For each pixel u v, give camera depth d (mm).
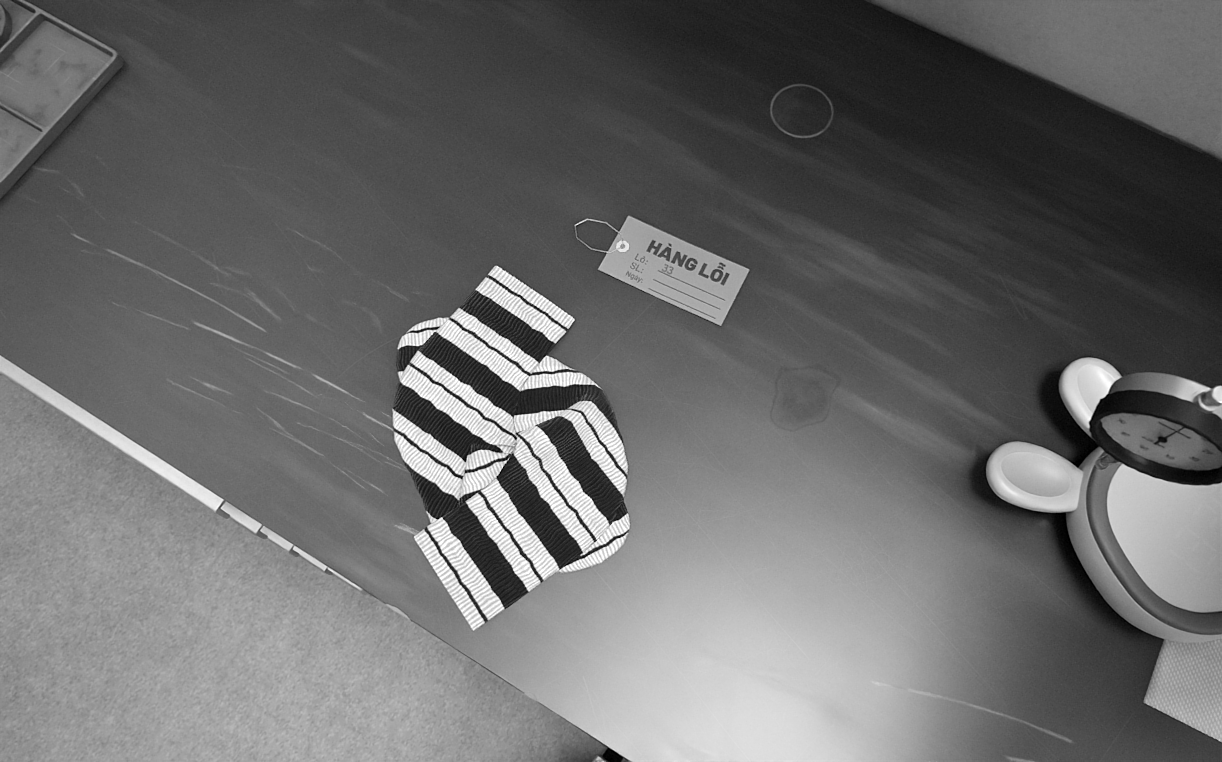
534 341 628
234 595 1423
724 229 661
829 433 612
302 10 727
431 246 659
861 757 547
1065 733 550
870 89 698
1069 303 640
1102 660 563
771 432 612
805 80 701
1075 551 564
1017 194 668
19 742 1357
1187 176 671
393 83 704
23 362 634
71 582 1432
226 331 640
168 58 714
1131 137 682
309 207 670
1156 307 638
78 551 1447
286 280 652
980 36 709
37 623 1412
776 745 550
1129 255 651
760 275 649
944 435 610
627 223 662
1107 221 660
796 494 599
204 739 1356
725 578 582
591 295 646
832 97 696
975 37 712
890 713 555
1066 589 577
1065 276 647
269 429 616
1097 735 550
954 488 599
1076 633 569
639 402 620
